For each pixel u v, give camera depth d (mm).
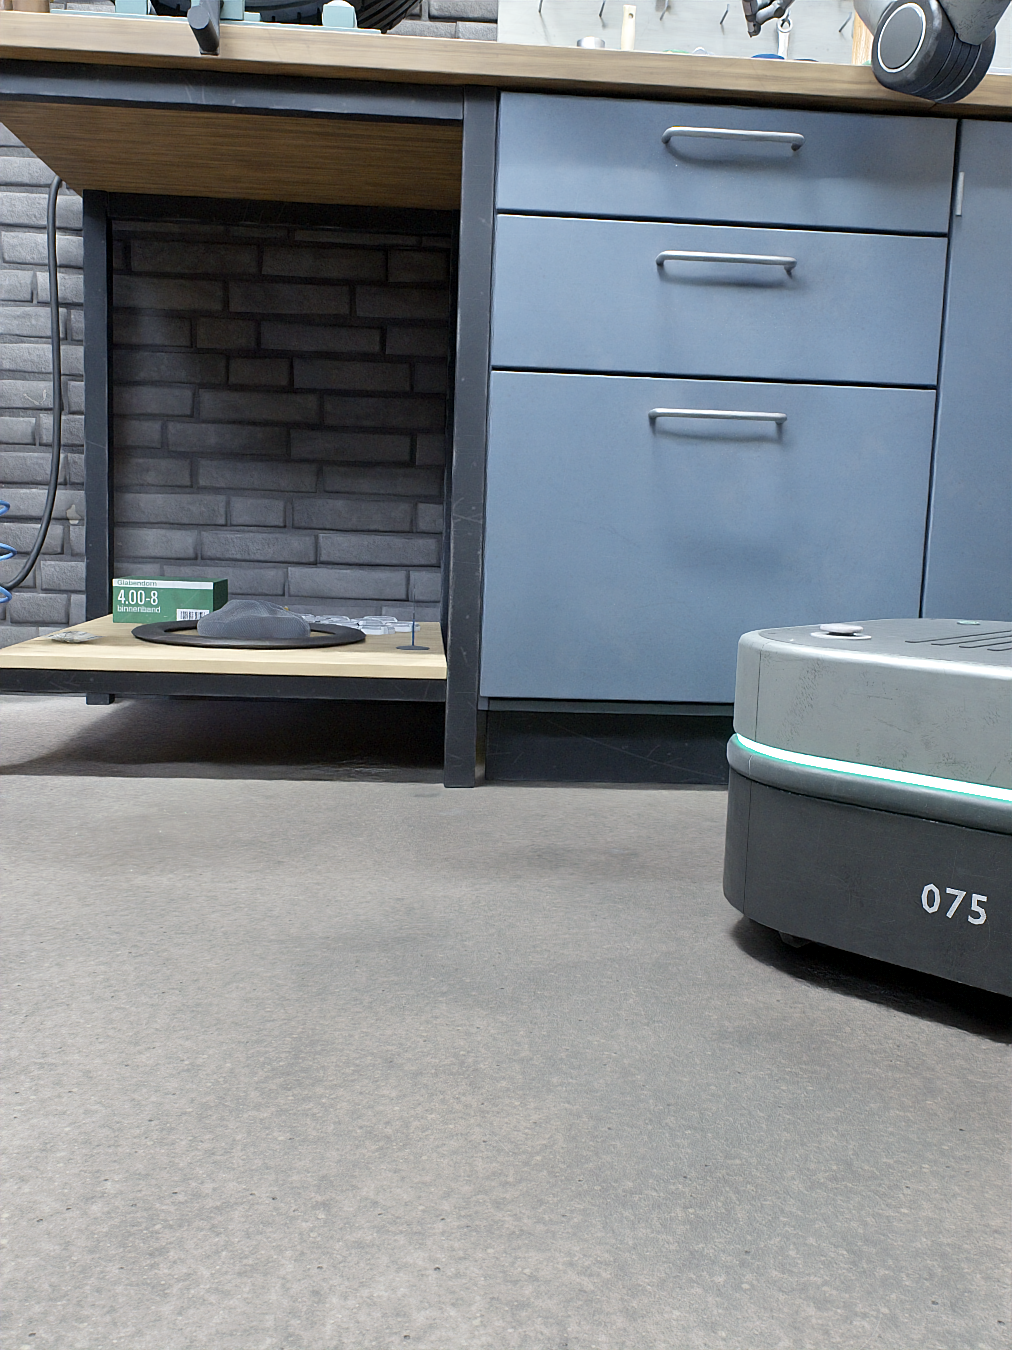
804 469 1537
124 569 2172
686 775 1638
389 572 2207
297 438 2165
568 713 1617
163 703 2162
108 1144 663
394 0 1671
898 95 1469
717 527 1539
